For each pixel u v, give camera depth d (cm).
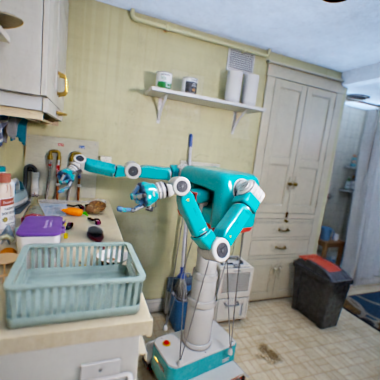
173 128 199.2
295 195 248.7
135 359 66.3
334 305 220.5
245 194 113.1
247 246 238.6
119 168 149.2
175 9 167.5
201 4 158.3
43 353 58.2
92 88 175.8
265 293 255.6
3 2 88.9
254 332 208.2
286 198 244.6
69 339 59.7
